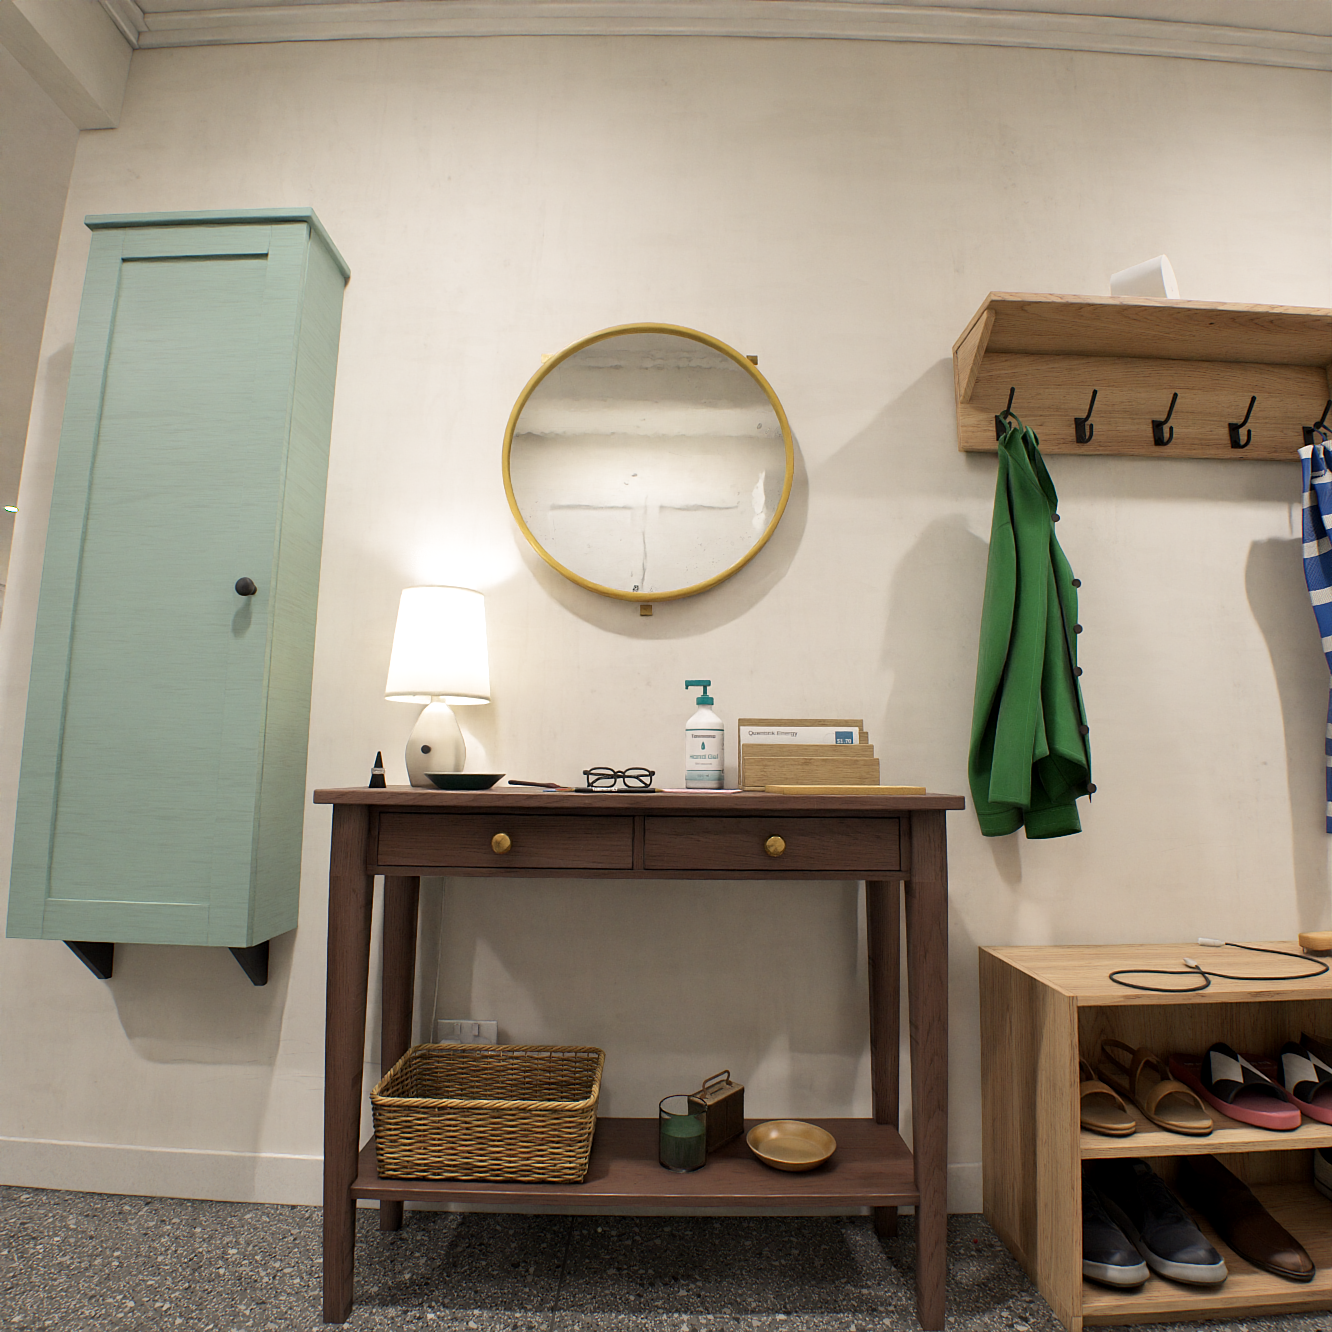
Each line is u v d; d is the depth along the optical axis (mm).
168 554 1370
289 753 1427
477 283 1637
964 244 1652
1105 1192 1295
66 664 1336
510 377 1608
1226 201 1671
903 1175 1161
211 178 1674
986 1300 1140
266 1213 1351
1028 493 1438
